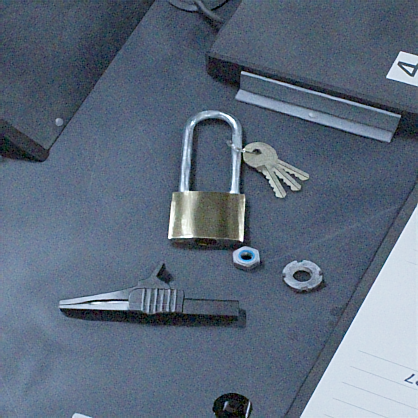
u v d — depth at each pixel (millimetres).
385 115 774
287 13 805
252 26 799
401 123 785
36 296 732
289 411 688
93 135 797
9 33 763
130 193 772
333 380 698
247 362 708
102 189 774
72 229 757
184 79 823
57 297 731
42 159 784
